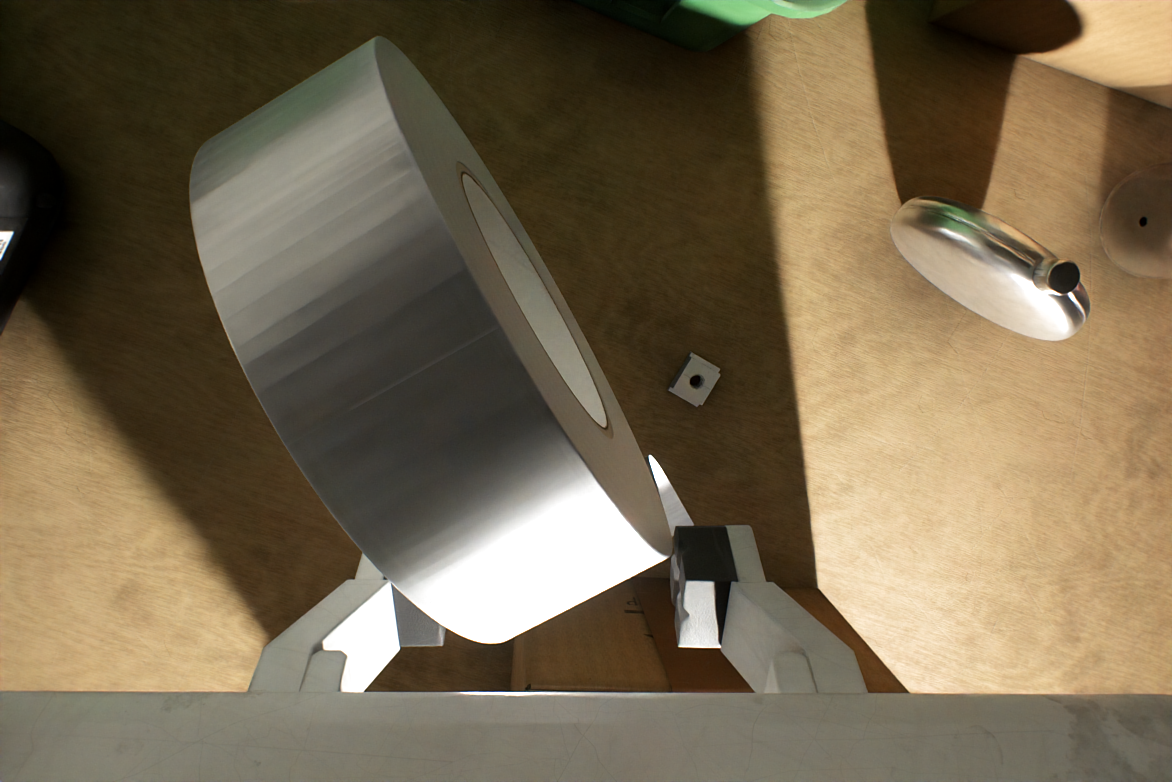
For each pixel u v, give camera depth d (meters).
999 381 0.480
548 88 0.425
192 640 0.462
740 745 0.118
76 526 0.444
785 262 0.454
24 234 0.374
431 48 0.416
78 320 0.424
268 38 0.408
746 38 0.430
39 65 0.400
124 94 0.406
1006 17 0.399
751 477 0.476
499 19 0.417
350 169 0.121
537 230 0.438
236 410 0.440
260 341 0.119
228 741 0.116
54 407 0.431
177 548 0.451
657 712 0.122
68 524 0.443
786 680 0.136
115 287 0.423
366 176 0.120
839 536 0.488
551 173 0.433
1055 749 0.118
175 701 0.122
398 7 0.411
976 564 0.500
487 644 0.479
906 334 0.469
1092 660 0.521
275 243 0.121
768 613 0.149
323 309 0.118
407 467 0.120
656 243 0.445
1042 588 0.508
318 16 0.408
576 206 0.438
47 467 0.436
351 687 0.141
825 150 0.445
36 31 0.397
